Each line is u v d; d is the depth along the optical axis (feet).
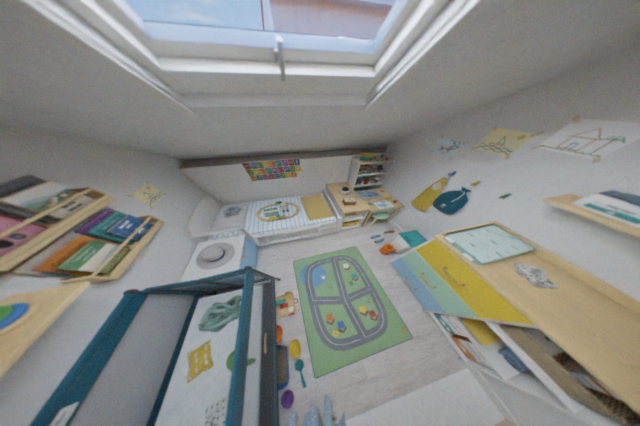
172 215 3.640
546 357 1.847
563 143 2.012
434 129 3.634
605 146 1.755
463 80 1.817
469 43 1.263
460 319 2.902
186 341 2.885
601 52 1.560
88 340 1.906
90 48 0.917
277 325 3.621
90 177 2.346
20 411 1.409
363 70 1.649
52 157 2.020
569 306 1.861
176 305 3.141
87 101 1.492
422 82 1.769
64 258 1.806
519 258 2.411
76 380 1.672
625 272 1.839
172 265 3.293
